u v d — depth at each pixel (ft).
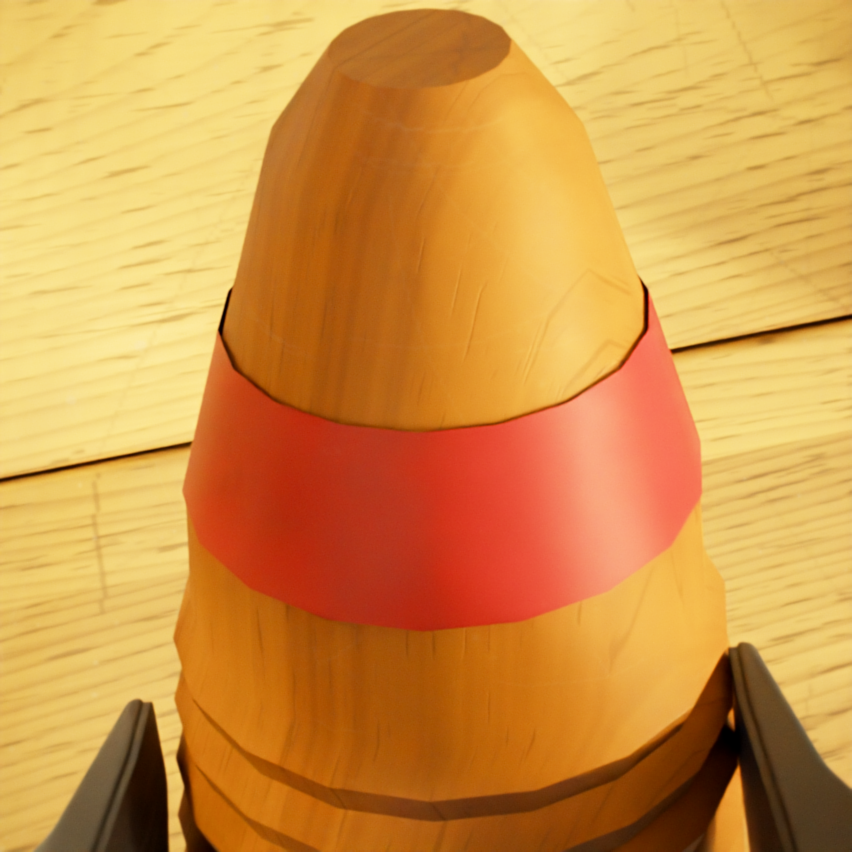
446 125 0.759
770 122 1.307
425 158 0.758
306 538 0.803
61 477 1.198
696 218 1.300
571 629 0.814
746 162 1.305
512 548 0.793
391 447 0.781
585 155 0.792
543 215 0.772
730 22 1.289
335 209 0.766
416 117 0.758
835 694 1.380
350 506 0.792
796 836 0.796
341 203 0.765
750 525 1.342
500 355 0.775
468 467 0.783
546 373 0.784
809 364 1.339
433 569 0.793
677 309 1.304
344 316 0.774
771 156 1.310
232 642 0.851
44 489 1.194
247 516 0.818
